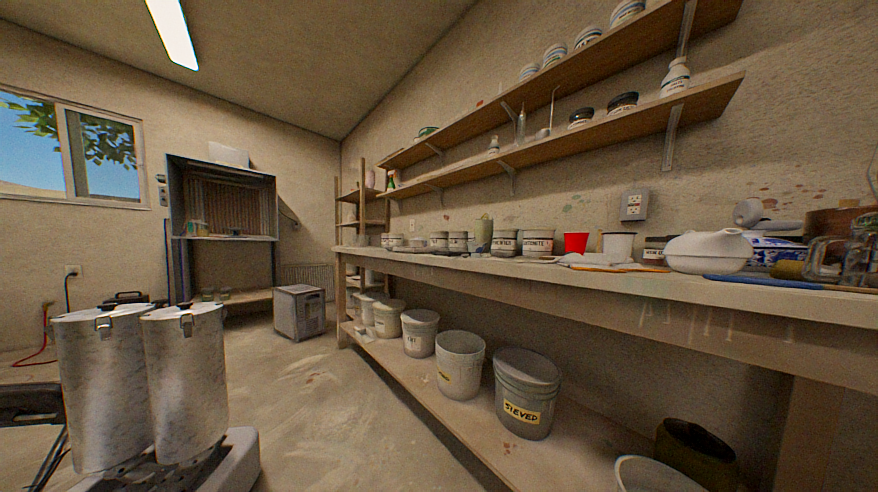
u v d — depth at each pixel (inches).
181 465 24.05
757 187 22.84
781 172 21.79
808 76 20.56
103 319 20.72
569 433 29.20
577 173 35.16
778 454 20.54
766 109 22.27
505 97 36.63
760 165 22.66
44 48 60.03
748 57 22.94
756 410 23.43
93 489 23.16
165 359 21.24
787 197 21.60
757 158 22.78
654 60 28.14
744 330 12.04
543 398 26.89
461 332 42.26
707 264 14.75
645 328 15.07
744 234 17.30
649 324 14.91
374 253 42.98
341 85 75.98
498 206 46.43
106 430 21.43
